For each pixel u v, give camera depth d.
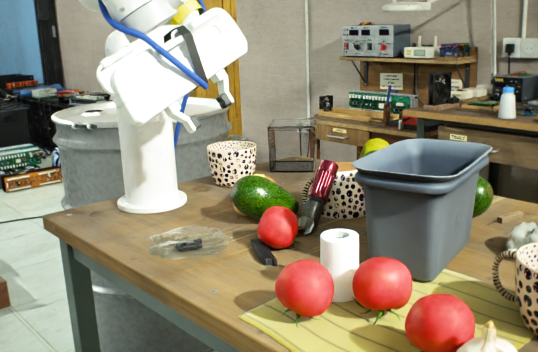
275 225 0.823
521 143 2.106
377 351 0.578
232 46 0.805
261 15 4.089
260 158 4.409
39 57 7.323
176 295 0.724
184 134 1.928
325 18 3.652
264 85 4.211
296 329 0.625
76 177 1.971
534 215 0.949
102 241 0.908
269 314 0.660
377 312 0.656
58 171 4.571
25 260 3.082
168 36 0.802
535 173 2.833
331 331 0.619
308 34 3.788
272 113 4.206
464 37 2.974
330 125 3.150
